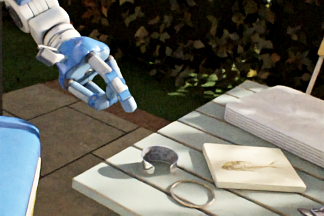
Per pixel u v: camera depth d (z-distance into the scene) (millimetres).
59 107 2562
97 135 2313
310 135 853
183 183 700
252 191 707
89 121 2448
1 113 1869
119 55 3154
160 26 2958
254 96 1008
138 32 3013
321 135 860
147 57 3239
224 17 2810
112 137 2316
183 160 767
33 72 3008
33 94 2676
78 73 709
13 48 3328
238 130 911
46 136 2227
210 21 2850
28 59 3231
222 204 663
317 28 2470
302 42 2418
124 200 638
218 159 762
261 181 715
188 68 2934
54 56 651
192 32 2931
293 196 710
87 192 659
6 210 478
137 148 791
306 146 823
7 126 642
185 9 2800
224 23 2826
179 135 853
